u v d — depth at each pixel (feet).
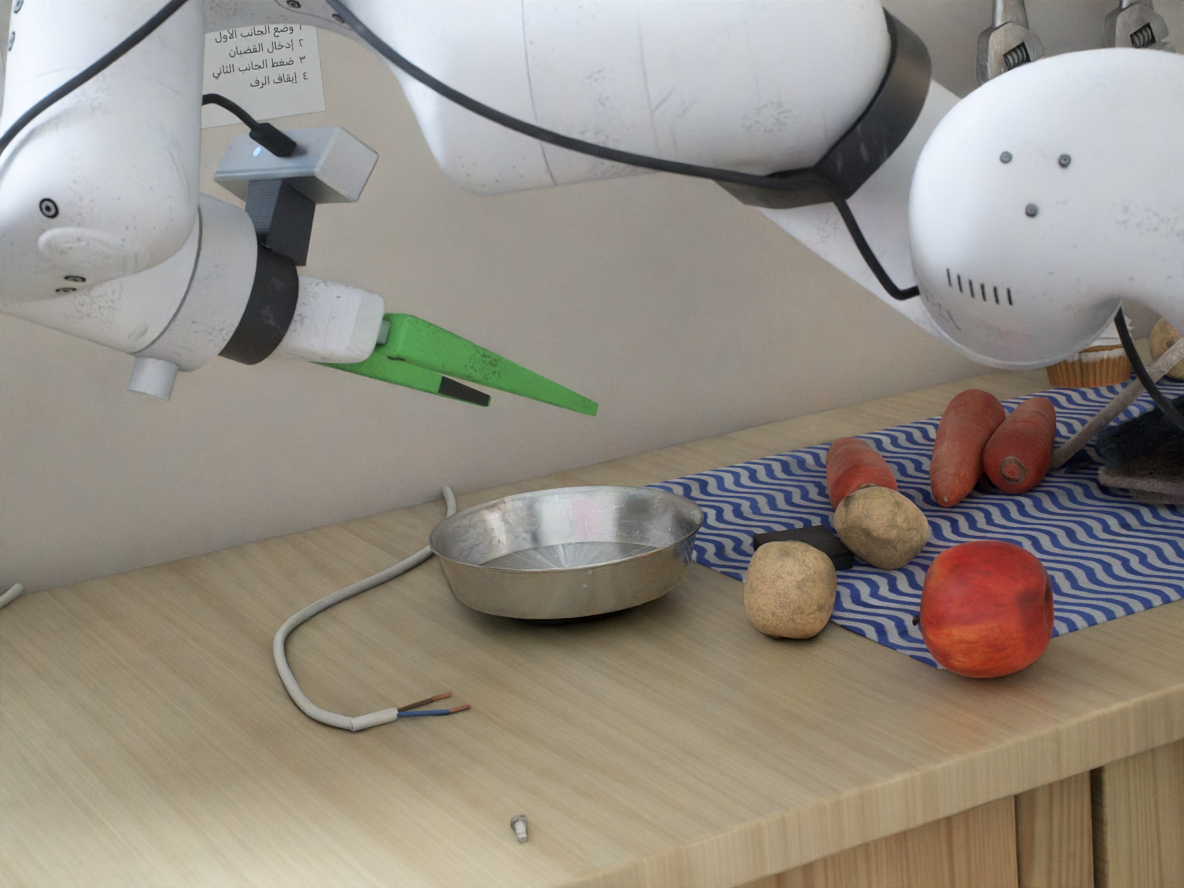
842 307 5.297
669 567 4.013
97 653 4.119
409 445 4.842
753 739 3.469
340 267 4.692
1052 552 4.171
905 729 3.454
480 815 3.289
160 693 3.891
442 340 3.302
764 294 5.190
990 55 5.106
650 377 5.090
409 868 3.140
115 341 3.170
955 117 2.581
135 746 3.667
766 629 3.854
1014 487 4.491
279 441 4.701
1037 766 3.416
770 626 3.842
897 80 2.785
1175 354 4.266
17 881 3.213
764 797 3.262
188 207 2.854
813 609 3.812
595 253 4.965
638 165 2.648
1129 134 2.517
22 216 2.815
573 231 4.930
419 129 4.717
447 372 3.335
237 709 3.786
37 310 3.081
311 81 4.585
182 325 3.161
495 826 3.248
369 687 3.830
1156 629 3.764
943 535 4.330
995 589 3.518
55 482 4.495
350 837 3.256
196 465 4.626
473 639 4.013
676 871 3.141
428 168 4.743
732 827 3.178
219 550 4.672
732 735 3.491
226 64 4.496
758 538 4.302
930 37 5.271
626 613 4.073
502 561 4.295
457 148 2.765
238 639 4.124
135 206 2.785
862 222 3.015
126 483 4.564
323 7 2.981
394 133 4.693
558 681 3.778
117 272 2.884
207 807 3.405
